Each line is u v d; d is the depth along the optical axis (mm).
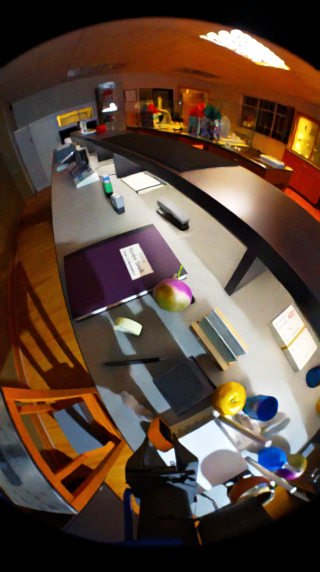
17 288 1445
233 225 247
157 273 413
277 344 325
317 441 131
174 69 1448
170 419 260
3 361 821
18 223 1995
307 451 132
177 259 434
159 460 206
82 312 363
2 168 1496
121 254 449
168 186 697
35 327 1223
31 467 132
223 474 152
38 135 1802
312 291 156
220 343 281
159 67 1346
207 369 313
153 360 320
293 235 210
